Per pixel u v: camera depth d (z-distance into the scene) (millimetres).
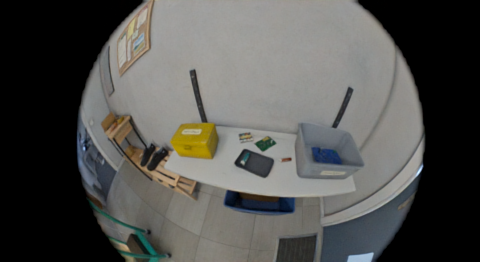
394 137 183
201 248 548
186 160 399
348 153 347
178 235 588
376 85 209
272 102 422
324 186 319
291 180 348
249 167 385
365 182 373
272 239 654
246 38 258
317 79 314
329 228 559
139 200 710
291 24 194
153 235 476
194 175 355
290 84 355
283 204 797
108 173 720
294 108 421
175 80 389
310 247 531
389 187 156
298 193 313
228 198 698
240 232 708
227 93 422
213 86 405
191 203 862
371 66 168
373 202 238
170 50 277
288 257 498
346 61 220
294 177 356
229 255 535
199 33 239
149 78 369
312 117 432
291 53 273
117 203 479
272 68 326
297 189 323
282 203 829
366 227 201
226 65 338
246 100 434
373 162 342
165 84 403
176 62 324
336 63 244
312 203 865
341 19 96
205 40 264
